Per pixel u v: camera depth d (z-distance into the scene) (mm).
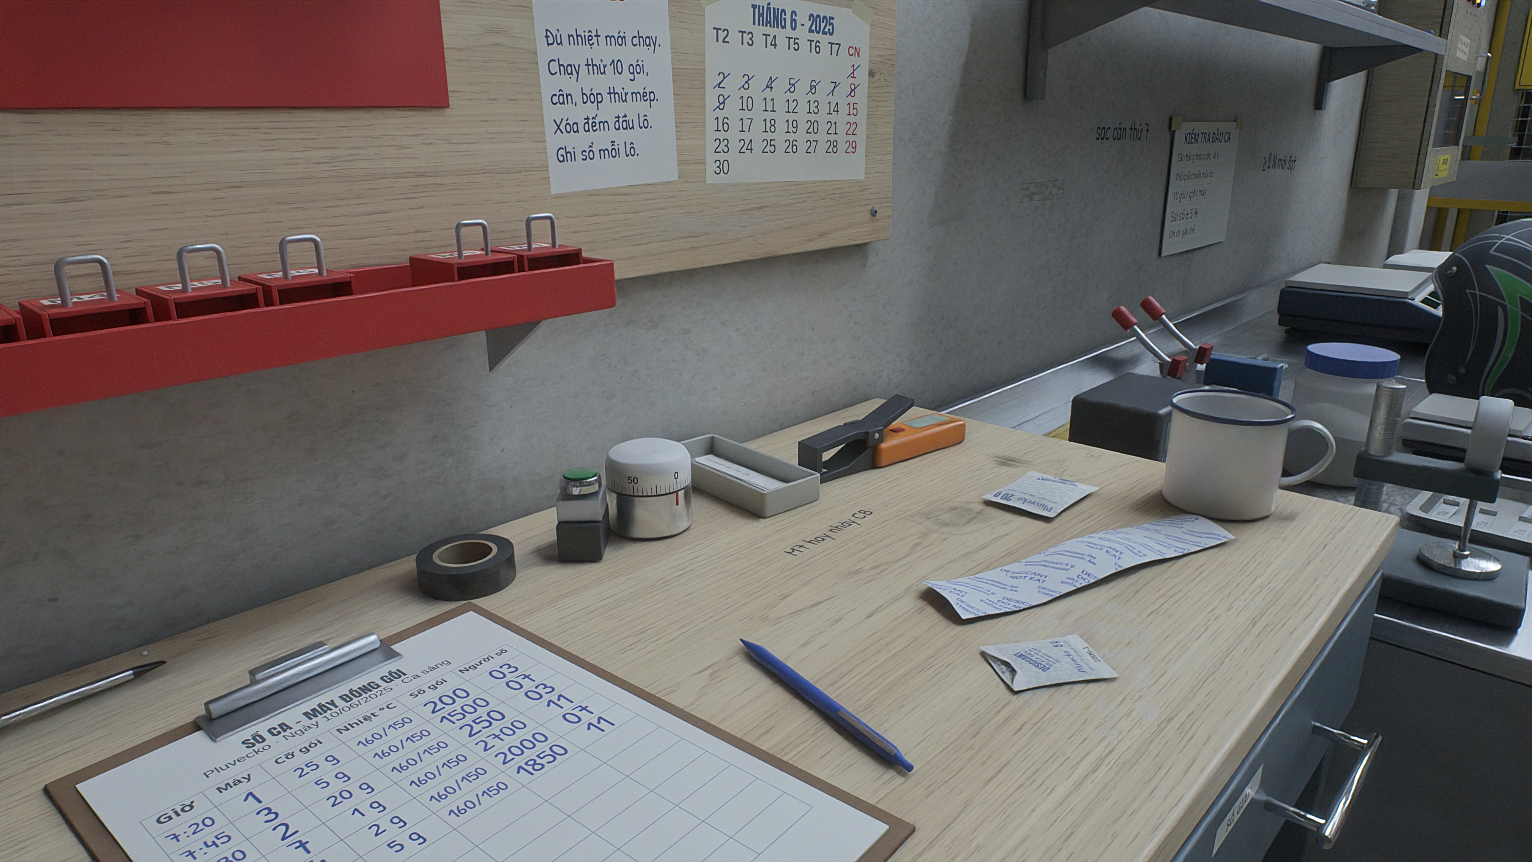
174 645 545
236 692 472
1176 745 450
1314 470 699
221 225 520
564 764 434
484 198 633
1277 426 680
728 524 707
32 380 390
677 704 487
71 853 386
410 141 588
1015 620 566
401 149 585
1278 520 703
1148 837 391
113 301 430
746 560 648
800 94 832
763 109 803
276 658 531
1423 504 953
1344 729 803
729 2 752
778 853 380
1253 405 740
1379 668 773
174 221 503
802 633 554
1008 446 871
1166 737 456
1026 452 854
